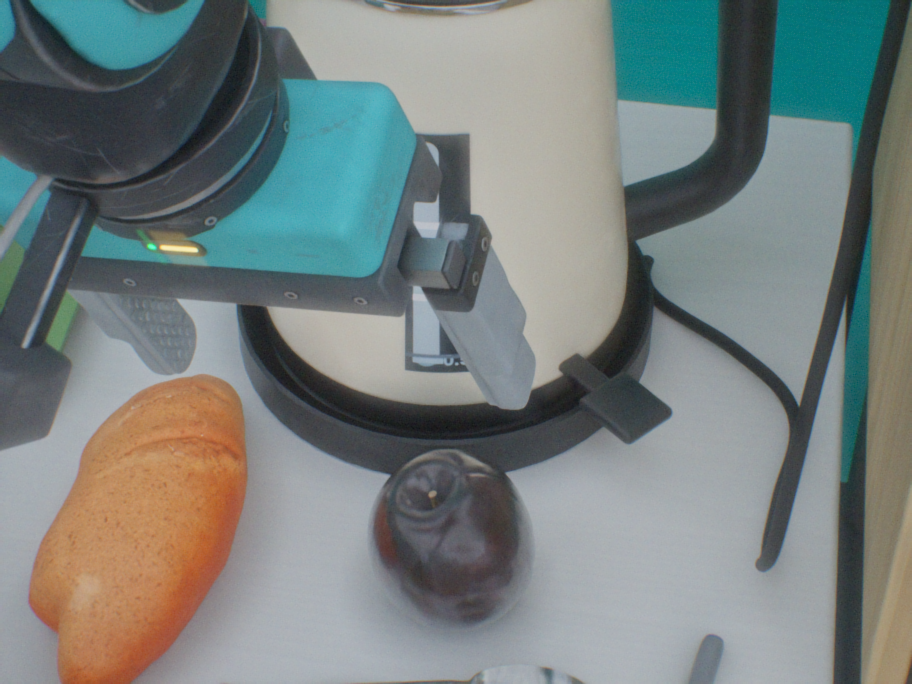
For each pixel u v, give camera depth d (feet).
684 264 2.978
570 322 2.613
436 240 1.761
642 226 2.765
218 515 2.475
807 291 2.936
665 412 2.578
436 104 2.336
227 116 1.602
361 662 2.456
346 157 1.674
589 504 2.640
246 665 2.452
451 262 1.748
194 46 1.545
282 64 1.795
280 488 2.659
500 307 1.878
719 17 2.590
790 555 2.578
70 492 2.472
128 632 2.361
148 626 2.376
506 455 2.649
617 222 2.640
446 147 2.370
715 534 2.603
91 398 2.777
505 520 2.387
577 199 2.507
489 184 2.413
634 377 2.758
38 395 1.597
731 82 2.633
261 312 2.824
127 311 2.023
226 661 2.456
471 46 2.294
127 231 1.677
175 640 2.438
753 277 2.958
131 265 1.805
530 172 2.427
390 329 2.552
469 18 2.273
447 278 1.753
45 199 1.749
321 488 2.659
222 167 1.618
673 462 2.694
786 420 2.750
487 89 2.332
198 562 2.429
